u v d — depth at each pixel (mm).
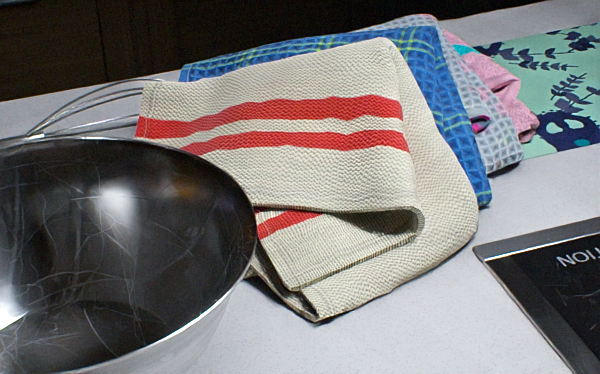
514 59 920
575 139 817
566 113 847
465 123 759
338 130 715
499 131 782
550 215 743
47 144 674
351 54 732
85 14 2067
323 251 682
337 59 735
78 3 2053
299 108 729
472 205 709
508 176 782
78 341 651
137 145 670
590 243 712
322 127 719
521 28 967
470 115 776
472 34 961
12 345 650
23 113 876
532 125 809
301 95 732
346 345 646
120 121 861
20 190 672
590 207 749
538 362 630
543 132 826
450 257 710
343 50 738
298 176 707
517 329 653
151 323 661
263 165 715
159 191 668
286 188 704
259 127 732
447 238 697
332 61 736
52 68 2096
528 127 804
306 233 690
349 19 2306
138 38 2167
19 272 673
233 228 621
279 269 676
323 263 677
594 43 938
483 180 744
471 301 674
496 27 971
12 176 669
